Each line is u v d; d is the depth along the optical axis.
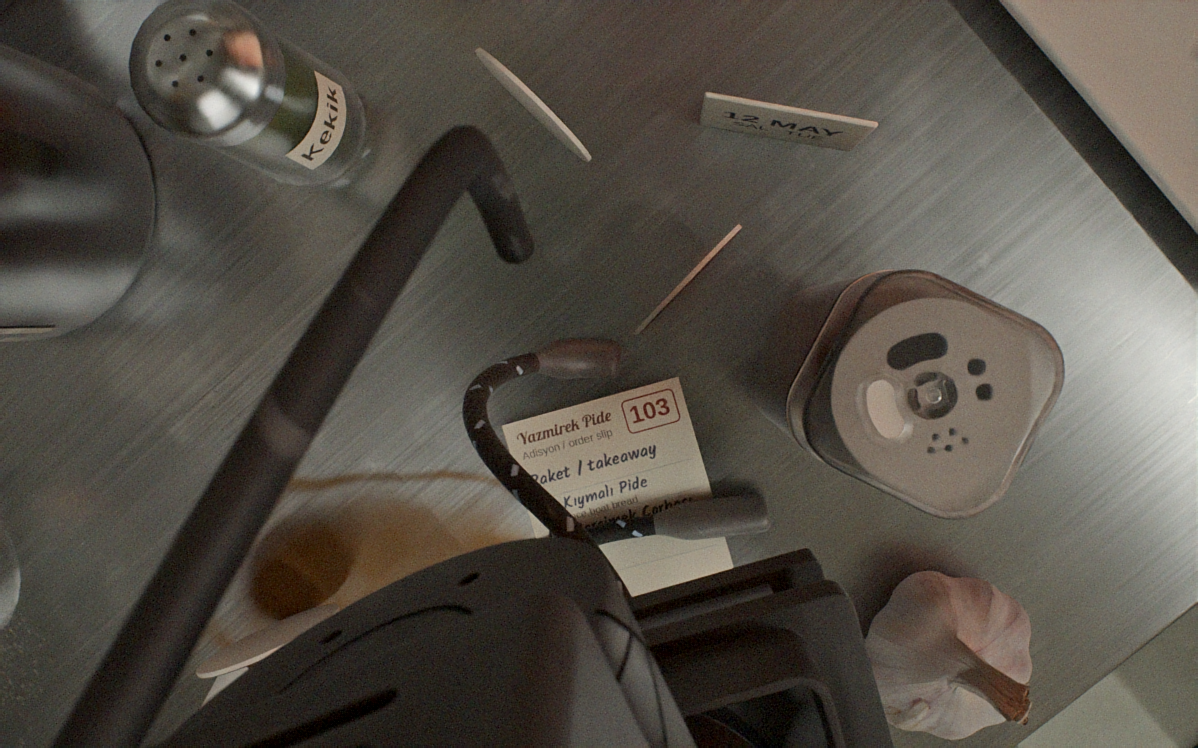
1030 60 0.307
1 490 0.343
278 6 0.322
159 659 0.053
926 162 0.312
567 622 0.068
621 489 0.325
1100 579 0.319
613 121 0.317
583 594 0.086
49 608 0.345
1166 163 0.289
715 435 0.324
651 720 0.083
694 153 0.316
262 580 0.338
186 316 0.333
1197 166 0.289
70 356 0.337
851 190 0.314
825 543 0.324
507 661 0.061
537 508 0.235
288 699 0.072
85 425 0.339
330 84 0.291
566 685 0.060
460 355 0.327
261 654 0.287
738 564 0.327
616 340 0.323
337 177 0.325
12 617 0.347
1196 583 0.317
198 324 0.333
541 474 0.326
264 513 0.060
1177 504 0.315
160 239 0.331
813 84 0.312
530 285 0.324
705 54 0.313
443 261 0.325
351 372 0.067
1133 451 0.315
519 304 0.324
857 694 0.175
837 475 0.322
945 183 0.312
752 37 0.312
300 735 0.066
